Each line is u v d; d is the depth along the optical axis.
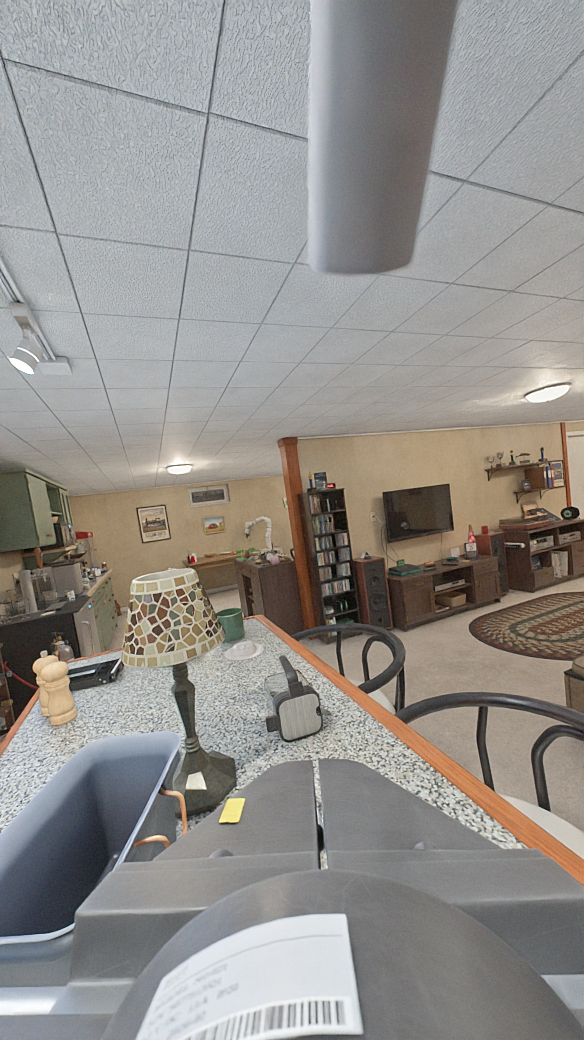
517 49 0.604
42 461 3.181
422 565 4.107
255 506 7.059
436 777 0.476
